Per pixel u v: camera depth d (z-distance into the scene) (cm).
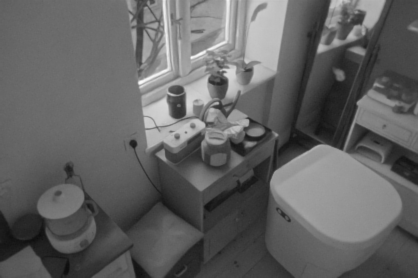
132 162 201.2
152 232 202.8
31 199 166.9
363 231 185.0
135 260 195.7
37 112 147.5
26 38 130.7
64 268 145.9
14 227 160.3
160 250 195.8
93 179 187.2
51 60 140.8
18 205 163.7
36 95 143.6
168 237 200.4
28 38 131.2
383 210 194.2
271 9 238.0
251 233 260.4
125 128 184.7
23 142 149.9
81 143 170.3
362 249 185.8
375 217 191.1
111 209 208.9
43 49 136.7
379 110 224.5
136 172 207.8
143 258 193.0
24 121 145.6
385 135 229.5
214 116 209.8
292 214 196.4
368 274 239.0
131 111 181.8
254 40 260.4
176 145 192.0
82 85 155.4
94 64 154.3
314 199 198.9
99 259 153.5
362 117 235.2
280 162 310.7
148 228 203.8
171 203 226.2
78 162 174.8
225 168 198.5
